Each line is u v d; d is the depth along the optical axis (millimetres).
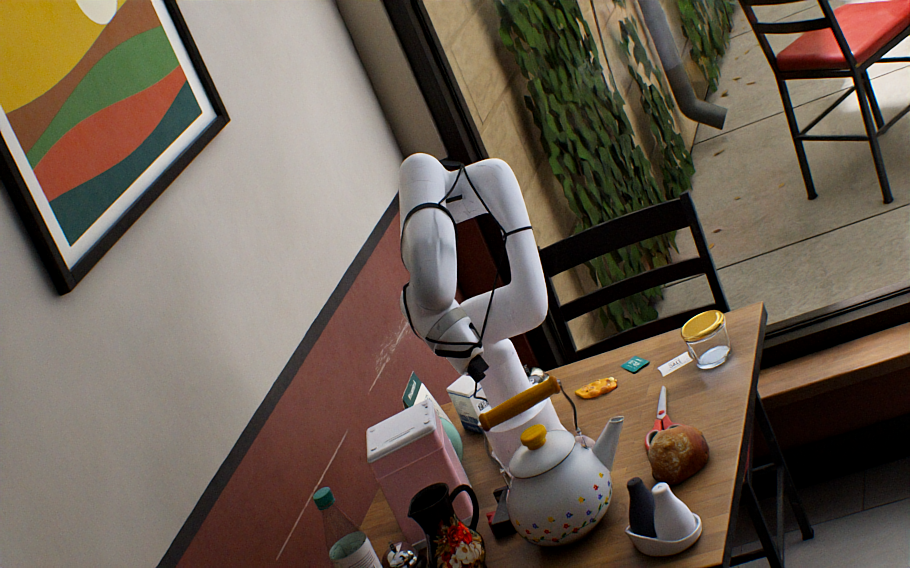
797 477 3649
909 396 3497
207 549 2486
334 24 3430
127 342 2436
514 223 2588
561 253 3354
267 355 2814
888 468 3549
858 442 3567
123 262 2482
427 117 3527
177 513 2438
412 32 3469
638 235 3305
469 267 3660
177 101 2732
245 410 2699
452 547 2397
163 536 2388
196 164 2760
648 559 2255
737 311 2820
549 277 3374
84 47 2509
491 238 3633
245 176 2908
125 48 2621
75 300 2341
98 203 2439
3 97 2281
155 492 2400
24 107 2323
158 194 2582
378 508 2820
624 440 2605
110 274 2441
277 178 3018
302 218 3068
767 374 3546
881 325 3463
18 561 2070
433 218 2468
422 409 2613
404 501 2577
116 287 2447
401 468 2557
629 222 3299
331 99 3321
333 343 3051
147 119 2629
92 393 2321
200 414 2570
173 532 2414
